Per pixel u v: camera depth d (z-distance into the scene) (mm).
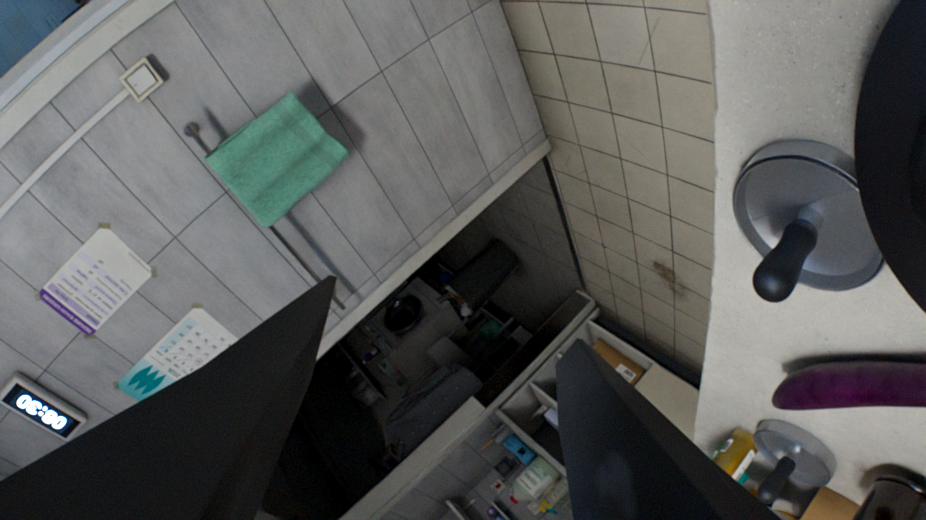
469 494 2905
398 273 1757
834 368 336
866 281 260
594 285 2620
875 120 174
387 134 1493
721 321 478
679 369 2395
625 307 2499
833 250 283
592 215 2112
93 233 1049
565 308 2790
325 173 1310
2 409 1012
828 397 336
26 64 854
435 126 1591
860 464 407
